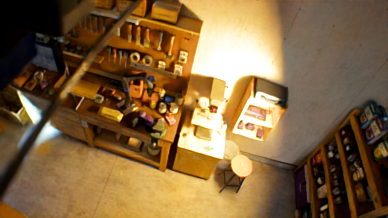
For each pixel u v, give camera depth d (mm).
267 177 3416
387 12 1564
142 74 2343
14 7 648
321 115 2611
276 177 3440
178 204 2919
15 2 629
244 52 2271
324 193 2598
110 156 3176
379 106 2128
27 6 632
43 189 2622
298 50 2095
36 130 475
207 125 2604
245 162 2838
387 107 2237
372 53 1860
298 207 3060
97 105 2612
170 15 1919
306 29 1919
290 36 2016
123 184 2950
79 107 2540
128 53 2570
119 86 2850
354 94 2259
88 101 2622
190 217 2830
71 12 717
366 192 1906
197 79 2669
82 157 3066
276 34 2042
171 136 2537
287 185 3372
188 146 2703
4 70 530
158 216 2764
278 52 2172
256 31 2074
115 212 2681
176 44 2350
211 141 2809
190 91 2832
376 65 1932
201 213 2890
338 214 2199
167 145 2651
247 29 2083
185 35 2250
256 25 2031
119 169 3079
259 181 3349
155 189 2998
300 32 1958
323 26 1845
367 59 1921
